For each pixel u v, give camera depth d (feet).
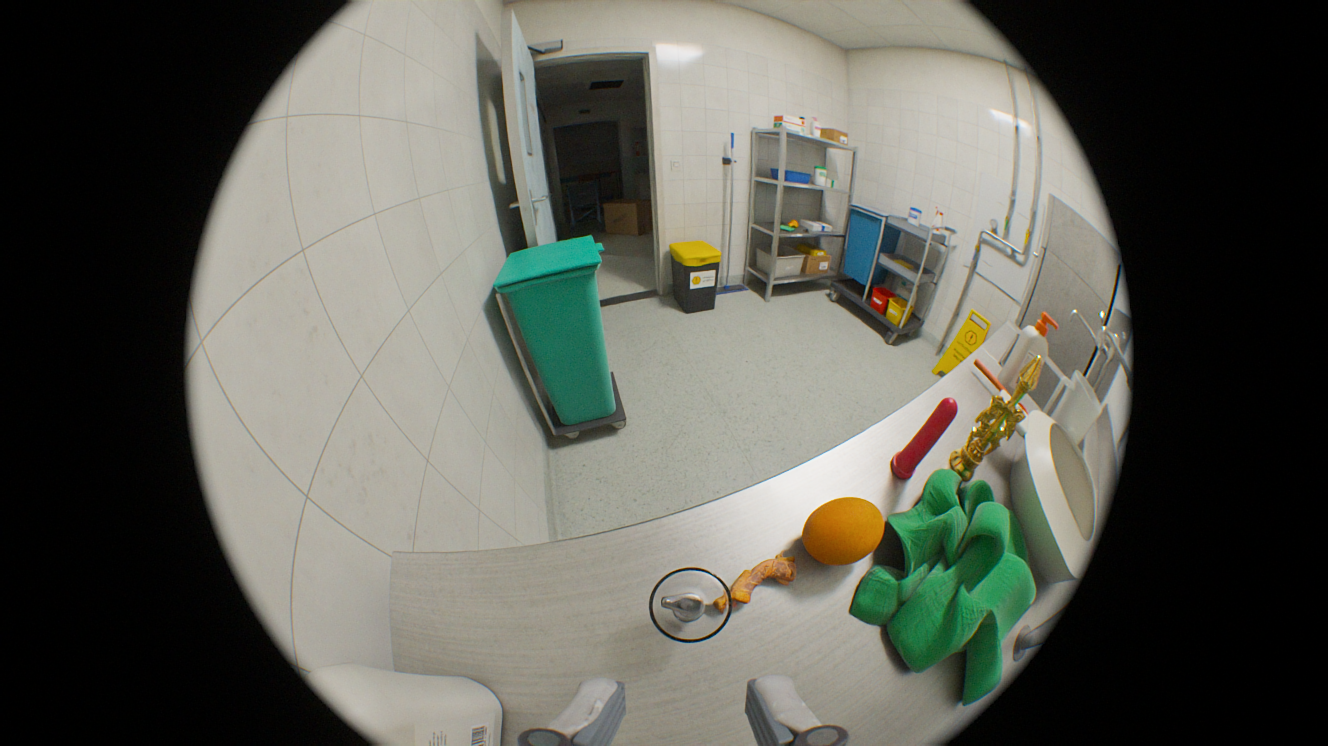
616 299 8.381
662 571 0.662
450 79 1.459
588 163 21.524
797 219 7.994
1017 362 0.816
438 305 1.774
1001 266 3.142
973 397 0.977
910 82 3.056
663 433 4.632
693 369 5.815
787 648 0.445
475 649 0.420
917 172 4.639
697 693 0.380
